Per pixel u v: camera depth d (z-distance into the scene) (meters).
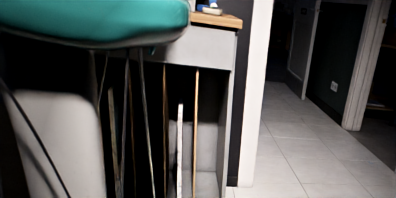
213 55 1.348
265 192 2.085
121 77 1.500
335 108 3.813
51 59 0.683
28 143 0.747
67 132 0.752
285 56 8.388
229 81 1.429
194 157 1.553
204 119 1.844
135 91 1.480
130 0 0.642
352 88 3.394
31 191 0.803
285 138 3.029
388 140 3.487
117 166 1.443
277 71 6.183
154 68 1.666
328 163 2.672
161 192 1.697
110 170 1.630
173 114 1.791
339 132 3.460
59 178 0.752
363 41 3.195
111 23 0.631
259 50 1.749
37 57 0.677
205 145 1.913
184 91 1.752
